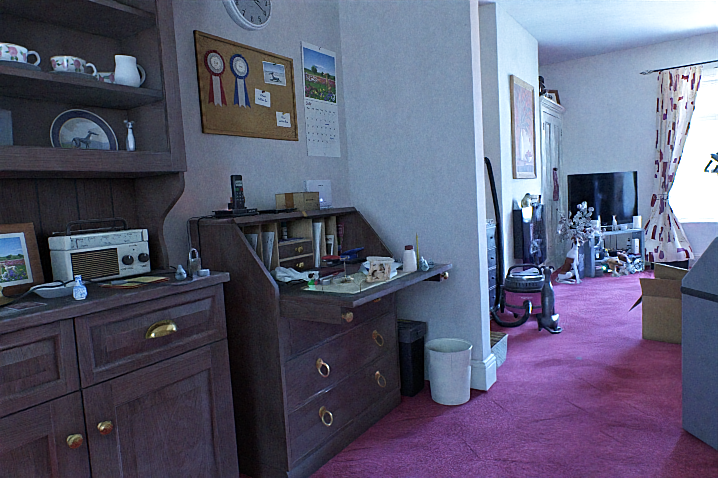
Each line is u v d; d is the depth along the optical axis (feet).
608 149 19.778
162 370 4.471
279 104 7.862
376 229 9.329
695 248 18.487
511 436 6.818
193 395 4.757
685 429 6.609
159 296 4.368
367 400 7.241
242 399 6.127
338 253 8.253
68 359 3.787
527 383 8.605
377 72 8.947
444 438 6.872
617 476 5.754
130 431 4.222
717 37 17.444
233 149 7.102
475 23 8.069
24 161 3.903
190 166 6.483
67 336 3.781
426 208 8.684
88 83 4.423
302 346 6.007
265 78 7.595
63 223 5.015
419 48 8.429
